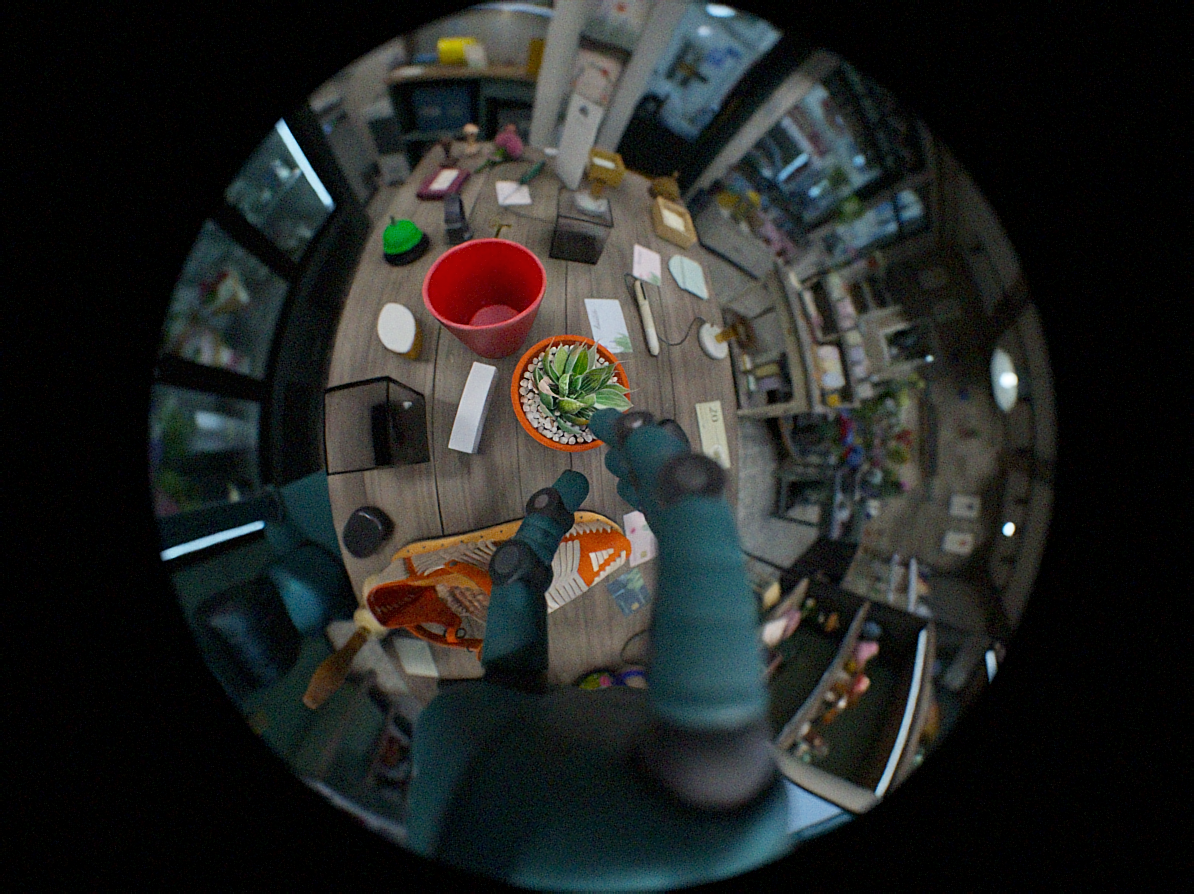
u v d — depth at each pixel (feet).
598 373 0.488
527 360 0.519
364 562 0.501
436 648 0.568
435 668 0.543
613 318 0.913
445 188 0.540
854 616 1.561
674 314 1.049
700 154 3.143
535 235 0.780
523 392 0.534
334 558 0.642
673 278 1.070
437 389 0.655
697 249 1.191
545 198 0.792
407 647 0.513
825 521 4.390
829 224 3.649
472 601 0.543
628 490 0.365
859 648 0.975
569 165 0.712
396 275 0.555
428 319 0.630
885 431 5.856
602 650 0.848
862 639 1.280
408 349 0.540
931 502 3.504
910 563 3.899
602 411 0.295
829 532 4.174
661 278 1.035
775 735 0.810
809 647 1.859
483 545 0.603
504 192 0.705
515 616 0.188
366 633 0.321
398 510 0.584
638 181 1.051
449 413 0.672
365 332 0.525
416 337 0.564
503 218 0.717
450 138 0.382
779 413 4.714
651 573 0.953
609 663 0.859
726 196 3.922
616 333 0.915
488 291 0.627
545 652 0.175
